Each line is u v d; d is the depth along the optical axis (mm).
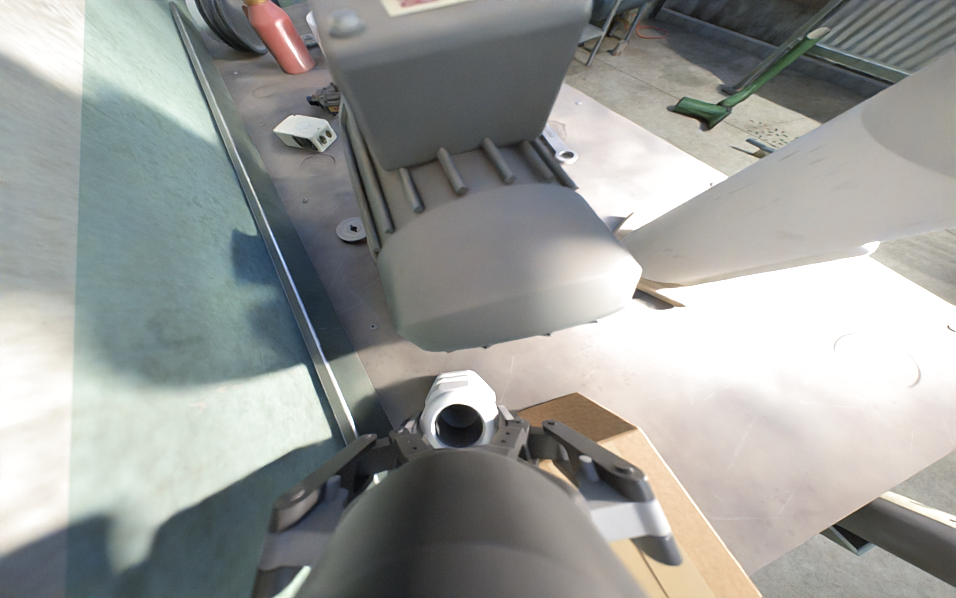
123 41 230
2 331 67
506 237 66
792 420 169
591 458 78
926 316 190
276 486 102
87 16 203
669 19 1964
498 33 52
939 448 158
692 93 1608
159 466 76
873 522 154
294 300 184
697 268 165
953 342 181
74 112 132
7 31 127
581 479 75
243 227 208
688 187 257
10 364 64
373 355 210
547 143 297
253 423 110
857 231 99
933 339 183
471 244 68
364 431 152
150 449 77
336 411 150
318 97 340
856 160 86
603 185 267
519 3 50
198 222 163
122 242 110
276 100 387
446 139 78
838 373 179
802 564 715
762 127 1436
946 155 72
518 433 96
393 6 53
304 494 70
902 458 157
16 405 61
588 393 186
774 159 112
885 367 178
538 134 85
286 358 154
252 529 86
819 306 199
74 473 62
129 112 172
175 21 455
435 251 73
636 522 61
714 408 176
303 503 66
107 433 71
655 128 1500
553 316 64
